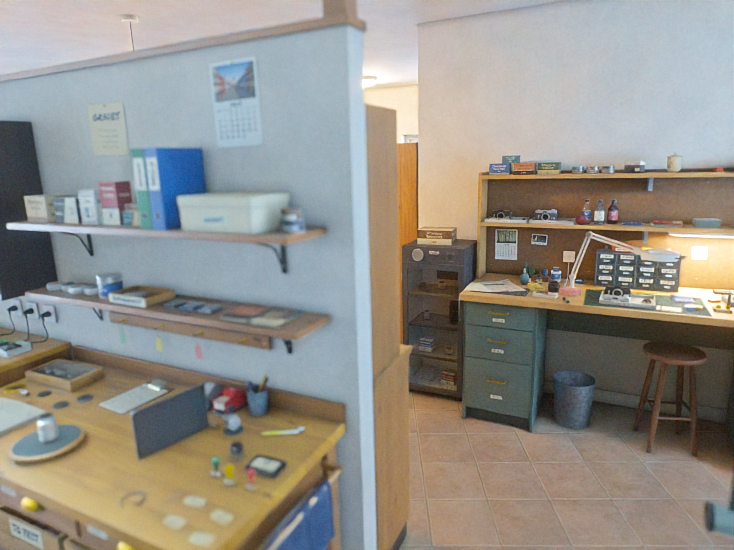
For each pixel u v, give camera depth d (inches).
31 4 109.95
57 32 133.02
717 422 122.24
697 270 117.40
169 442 63.66
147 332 83.70
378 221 68.19
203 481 56.33
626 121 118.10
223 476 57.13
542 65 123.62
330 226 63.26
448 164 139.39
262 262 69.45
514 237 134.79
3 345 91.63
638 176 112.21
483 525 90.30
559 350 136.34
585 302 108.92
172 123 71.54
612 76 117.47
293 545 54.31
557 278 127.78
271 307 69.98
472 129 134.46
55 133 83.63
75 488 55.75
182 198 62.37
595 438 116.89
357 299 64.08
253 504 52.29
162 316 68.81
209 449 62.64
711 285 116.77
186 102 69.58
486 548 84.98
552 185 127.79
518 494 98.31
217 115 67.54
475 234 140.09
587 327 129.92
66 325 93.84
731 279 114.76
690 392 107.41
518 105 128.03
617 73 116.89
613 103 118.52
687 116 112.60
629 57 115.19
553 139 126.01
